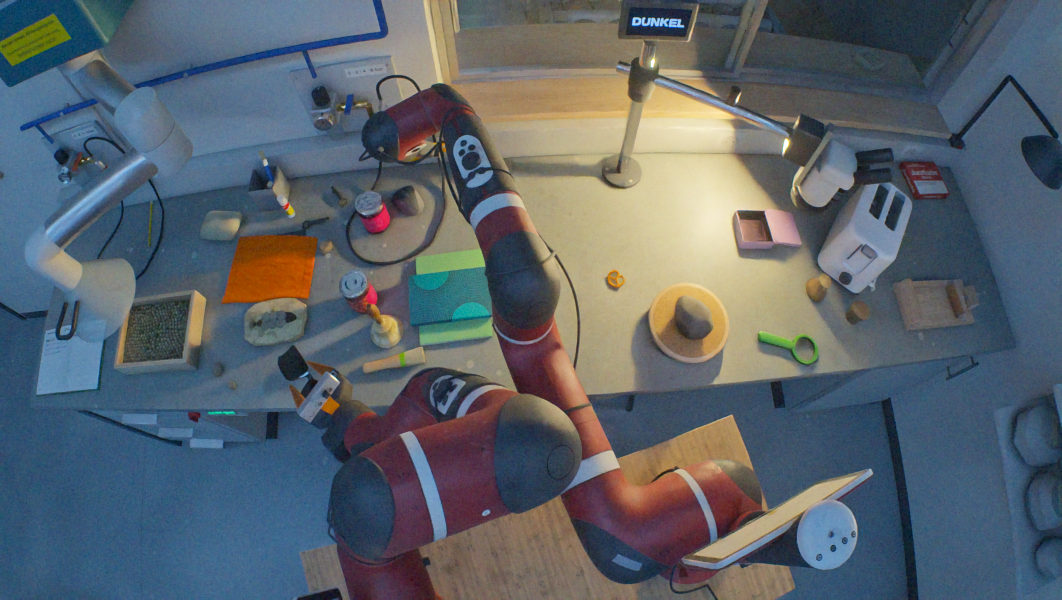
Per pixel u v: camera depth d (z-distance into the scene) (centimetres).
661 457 116.0
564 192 141.1
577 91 133.5
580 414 84.1
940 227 139.5
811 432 201.9
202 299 127.8
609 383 122.1
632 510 76.7
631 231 136.8
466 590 105.3
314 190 142.1
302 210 139.7
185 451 197.7
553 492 48.6
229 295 129.3
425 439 46.4
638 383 122.0
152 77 105.1
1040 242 113.8
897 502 189.3
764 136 139.4
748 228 137.2
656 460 115.7
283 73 113.9
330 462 198.2
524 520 111.1
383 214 130.9
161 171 85.2
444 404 66.8
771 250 135.1
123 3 75.6
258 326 125.2
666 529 74.6
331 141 134.9
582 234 136.4
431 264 132.1
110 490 189.3
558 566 107.4
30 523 179.4
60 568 173.0
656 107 131.7
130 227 139.3
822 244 136.1
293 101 123.1
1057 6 82.8
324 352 124.6
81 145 118.0
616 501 77.6
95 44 72.3
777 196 141.7
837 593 176.8
